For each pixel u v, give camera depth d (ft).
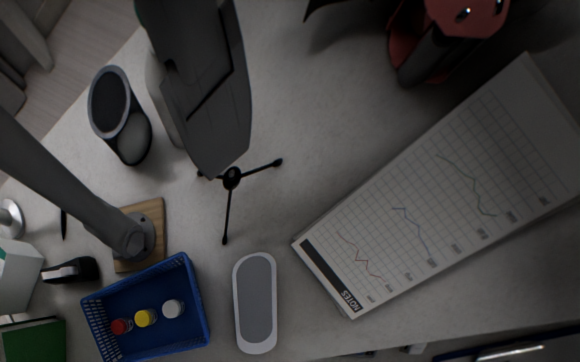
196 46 0.638
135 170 1.462
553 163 0.827
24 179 0.695
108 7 3.658
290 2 0.966
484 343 1.642
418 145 0.935
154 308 1.770
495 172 0.884
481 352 1.638
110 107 1.122
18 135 0.600
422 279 1.076
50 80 4.422
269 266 1.175
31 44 3.879
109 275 1.835
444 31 0.747
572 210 0.877
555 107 0.786
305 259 1.230
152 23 0.613
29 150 0.639
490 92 0.826
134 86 1.298
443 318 1.136
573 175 0.820
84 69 4.118
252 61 1.074
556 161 0.823
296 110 1.075
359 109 0.997
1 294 1.976
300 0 0.953
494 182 0.894
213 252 1.455
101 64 3.984
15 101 4.683
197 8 0.584
